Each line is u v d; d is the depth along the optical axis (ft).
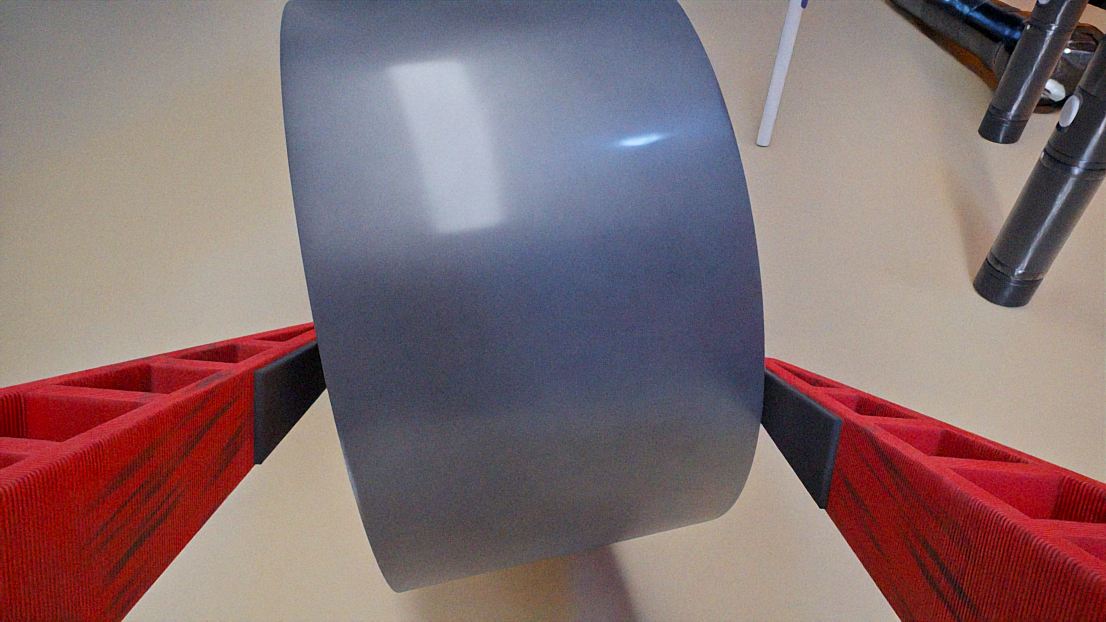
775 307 1.038
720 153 0.313
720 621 0.673
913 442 0.264
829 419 0.273
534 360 0.301
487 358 0.297
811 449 0.287
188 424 0.215
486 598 0.684
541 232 0.297
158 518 0.202
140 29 1.841
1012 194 1.314
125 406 0.209
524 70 0.317
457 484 0.317
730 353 0.320
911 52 1.876
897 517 0.224
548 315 0.299
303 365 0.309
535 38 0.328
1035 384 0.931
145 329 0.963
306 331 0.356
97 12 1.931
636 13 0.343
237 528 0.734
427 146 0.297
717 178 0.311
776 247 1.158
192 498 0.222
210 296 1.020
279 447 0.816
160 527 0.204
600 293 0.302
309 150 0.290
